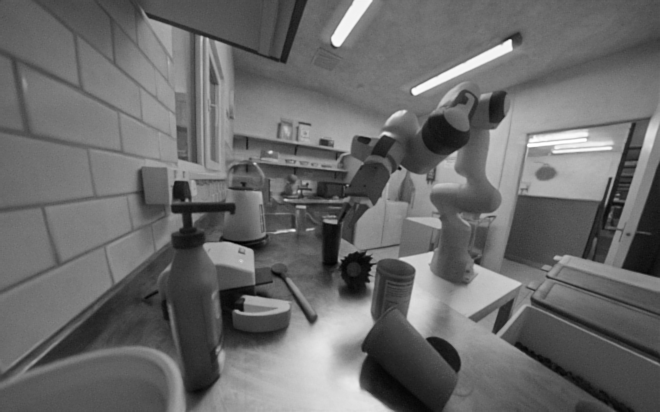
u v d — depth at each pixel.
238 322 0.267
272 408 0.175
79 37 0.198
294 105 2.621
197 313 0.170
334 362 0.234
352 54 1.839
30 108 0.152
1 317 0.129
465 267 0.629
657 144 0.881
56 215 0.177
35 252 0.156
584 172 6.324
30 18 0.147
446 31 1.432
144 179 0.332
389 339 0.210
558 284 0.531
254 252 0.582
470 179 0.596
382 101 2.889
